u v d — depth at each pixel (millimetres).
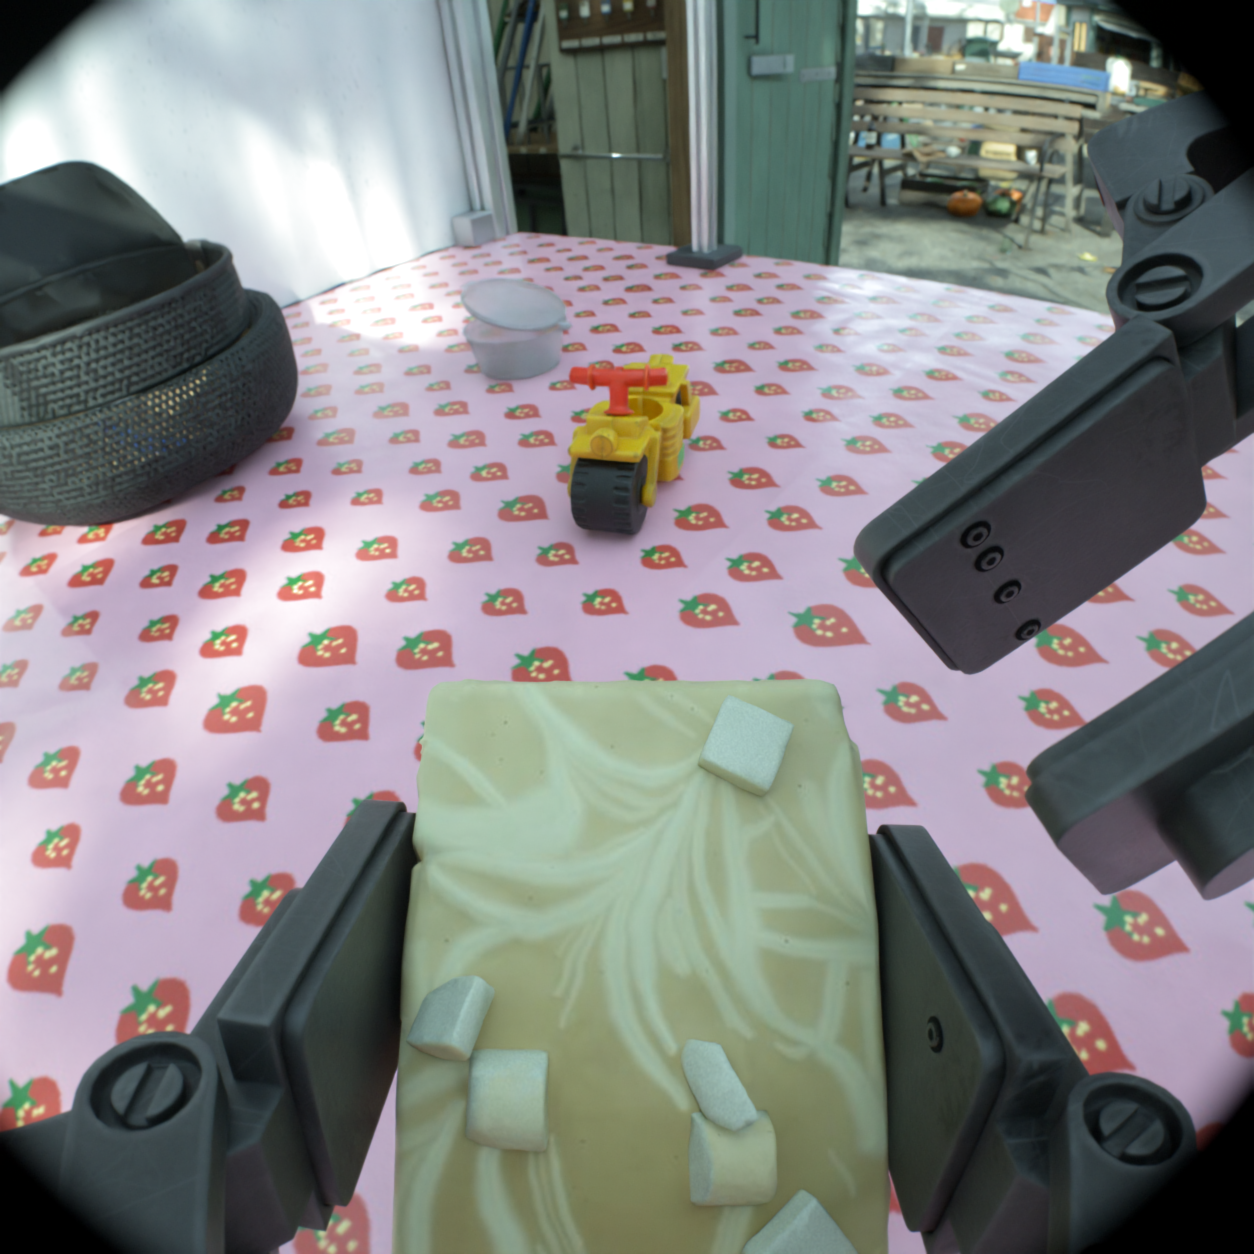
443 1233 70
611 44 1845
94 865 228
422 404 496
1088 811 52
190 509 413
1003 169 3704
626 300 638
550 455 422
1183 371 68
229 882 222
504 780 89
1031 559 79
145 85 541
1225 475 355
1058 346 499
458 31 725
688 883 84
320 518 390
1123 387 66
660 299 632
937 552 75
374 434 466
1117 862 63
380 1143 162
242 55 594
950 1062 62
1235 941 175
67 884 223
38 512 370
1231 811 50
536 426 454
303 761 258
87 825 242
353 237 767
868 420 424
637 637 295
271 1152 55
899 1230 139
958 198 4501
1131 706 54
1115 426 67
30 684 304
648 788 89
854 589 307
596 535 354
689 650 286
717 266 691
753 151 1965
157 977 197
